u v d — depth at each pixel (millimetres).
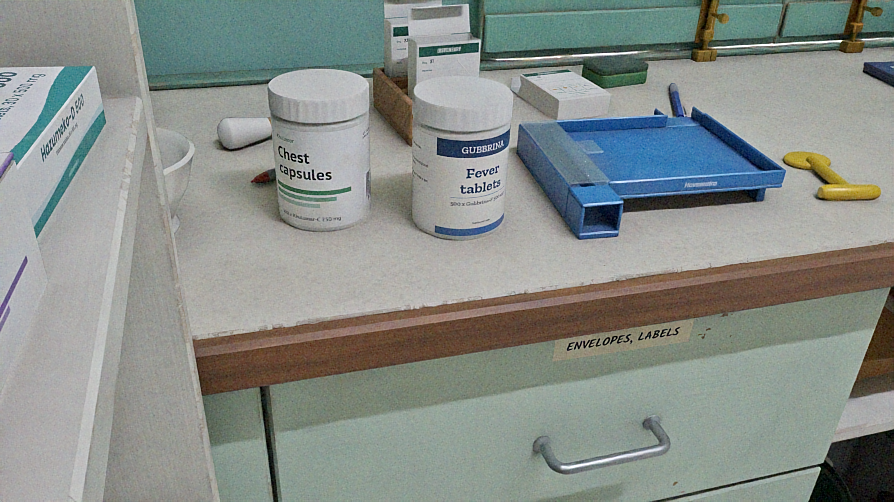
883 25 1190
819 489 1268
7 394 186
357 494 653
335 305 553
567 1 1032
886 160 817
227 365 513
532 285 584
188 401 468
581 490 737
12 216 203
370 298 562
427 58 776
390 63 861
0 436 174
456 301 565
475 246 632
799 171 784
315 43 1002
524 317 566
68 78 309
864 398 912
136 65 363
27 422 178
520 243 639
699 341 679
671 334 664
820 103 969
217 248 617
